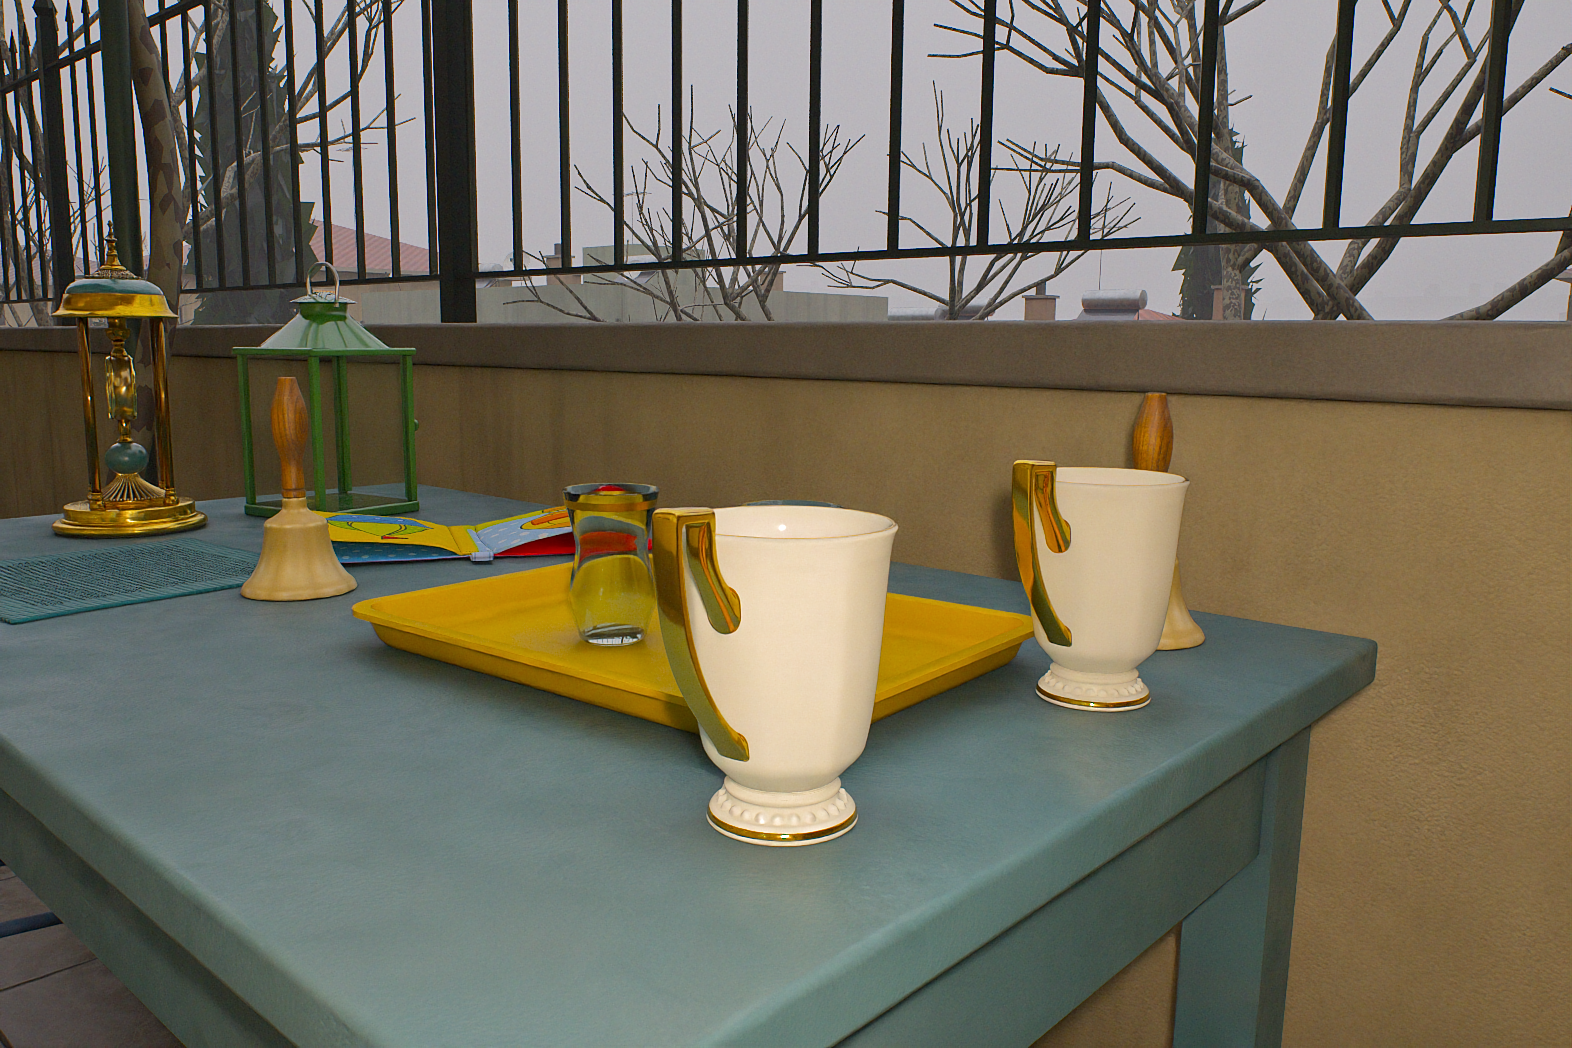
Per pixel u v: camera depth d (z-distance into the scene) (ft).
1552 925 2.786
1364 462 2.959
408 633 2.300
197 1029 1.730
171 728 1.885
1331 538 3.034
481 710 1.999
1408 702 2.951
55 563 3.199
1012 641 2.191
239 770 1.707
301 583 2.821
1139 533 1.946
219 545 3.490
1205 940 2.601
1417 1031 3.020
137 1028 5.221
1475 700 2.848
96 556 3.305
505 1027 1.078
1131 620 1.982
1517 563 2.755
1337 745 3.081
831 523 1.617
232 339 7.085
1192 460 3.260
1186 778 1.821
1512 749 2.805
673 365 4.518
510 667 2.122
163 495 3.818
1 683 2.114
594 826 1.529
